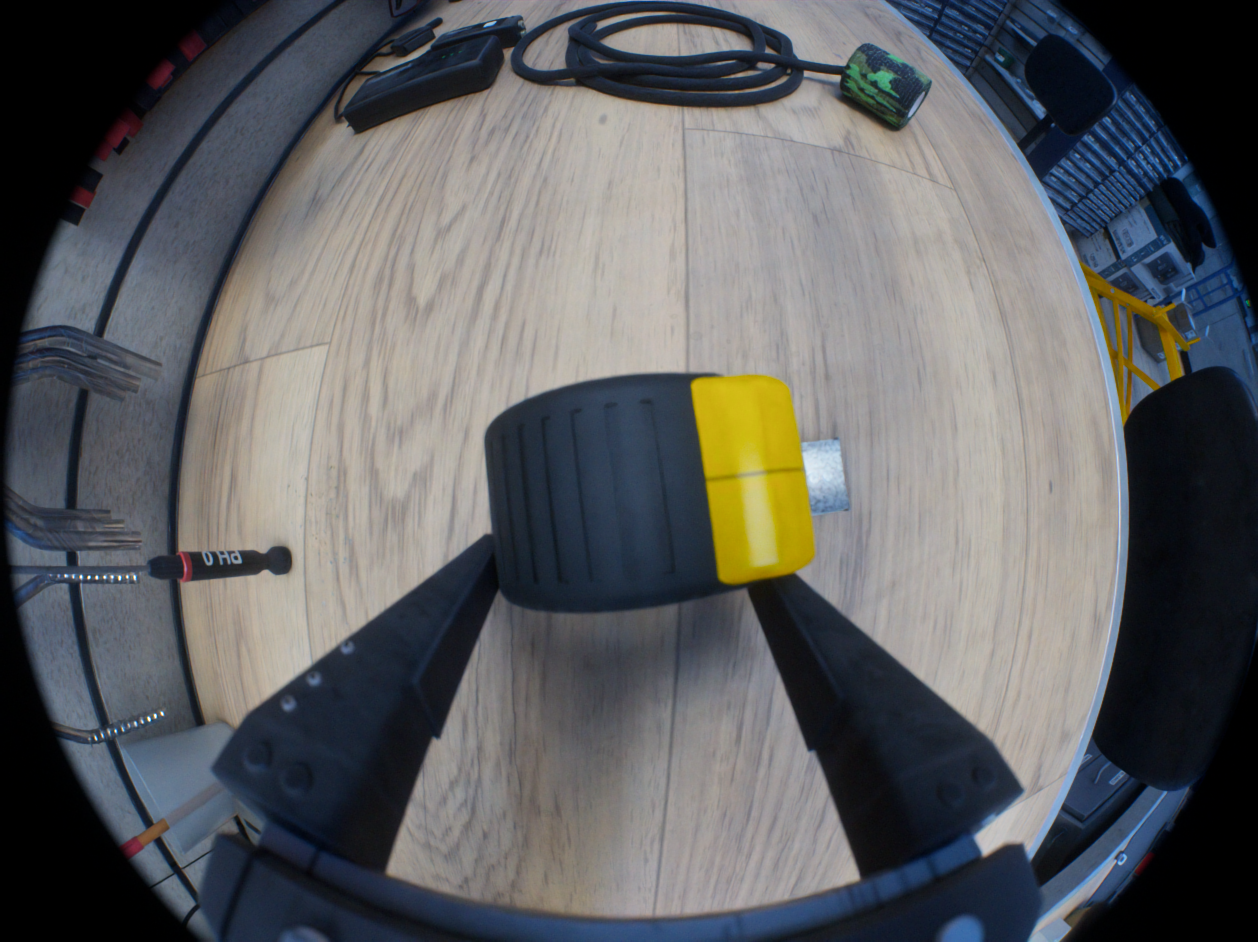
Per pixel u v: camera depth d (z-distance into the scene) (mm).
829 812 133
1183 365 893
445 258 164
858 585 144
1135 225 506
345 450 157
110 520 74
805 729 62
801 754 138
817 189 161
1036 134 379
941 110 170
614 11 183
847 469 148
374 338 162
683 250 159
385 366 160
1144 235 473
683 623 145
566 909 131
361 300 165
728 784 138
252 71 89
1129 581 200
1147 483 185
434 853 136
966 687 136
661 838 136
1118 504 137
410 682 50
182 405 166
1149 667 134
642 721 142
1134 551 199
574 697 144
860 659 62
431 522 152
